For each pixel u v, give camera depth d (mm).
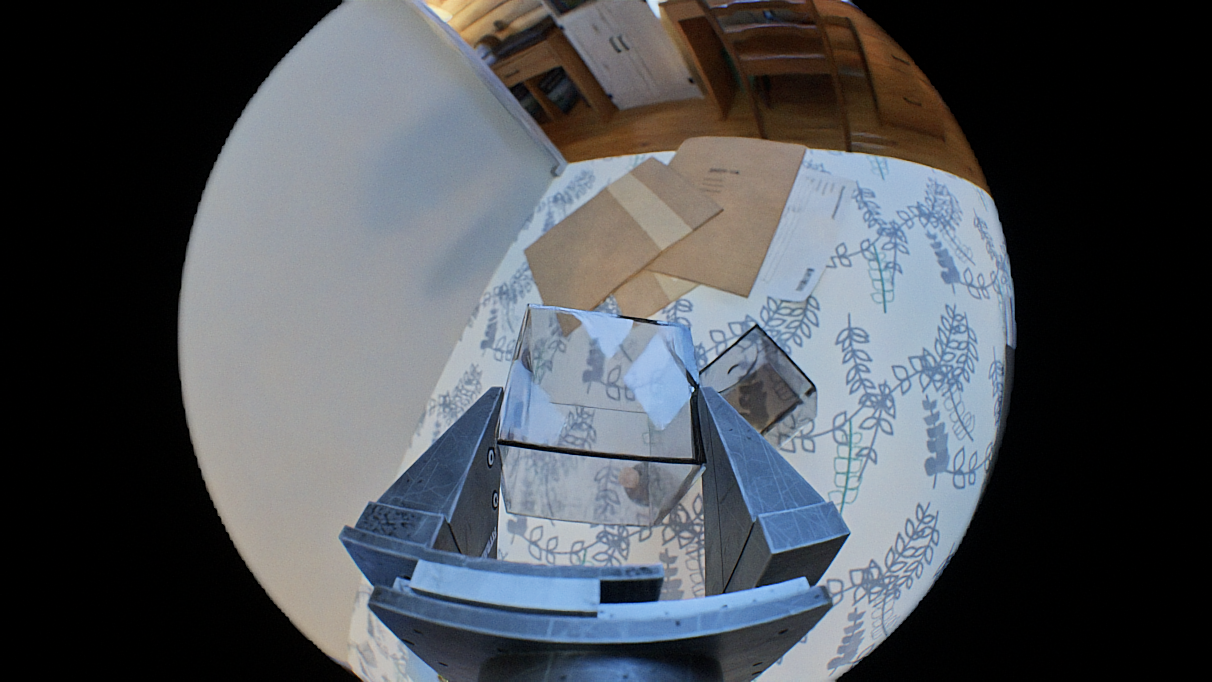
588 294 530
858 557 229
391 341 548
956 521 171
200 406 269
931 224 310
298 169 368
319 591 426
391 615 55
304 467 437
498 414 149
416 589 62
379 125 450
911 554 194
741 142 520
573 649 55
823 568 79
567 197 685
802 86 1546
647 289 483
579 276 556
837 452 288
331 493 476
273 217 356
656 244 498
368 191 469
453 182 580
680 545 323
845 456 282
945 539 171
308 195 394
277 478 395
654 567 71
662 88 1919
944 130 854
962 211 280
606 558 351
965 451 202
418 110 492
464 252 627
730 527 105
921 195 329
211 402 294
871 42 760
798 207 420
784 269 400
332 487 478
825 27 1197
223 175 249
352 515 507
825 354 336
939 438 230
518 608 62
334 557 469
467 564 70
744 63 1097
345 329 483
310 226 409
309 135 364
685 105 1934
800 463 303
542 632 55
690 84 1807
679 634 54
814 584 83
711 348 407
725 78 1661
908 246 322
